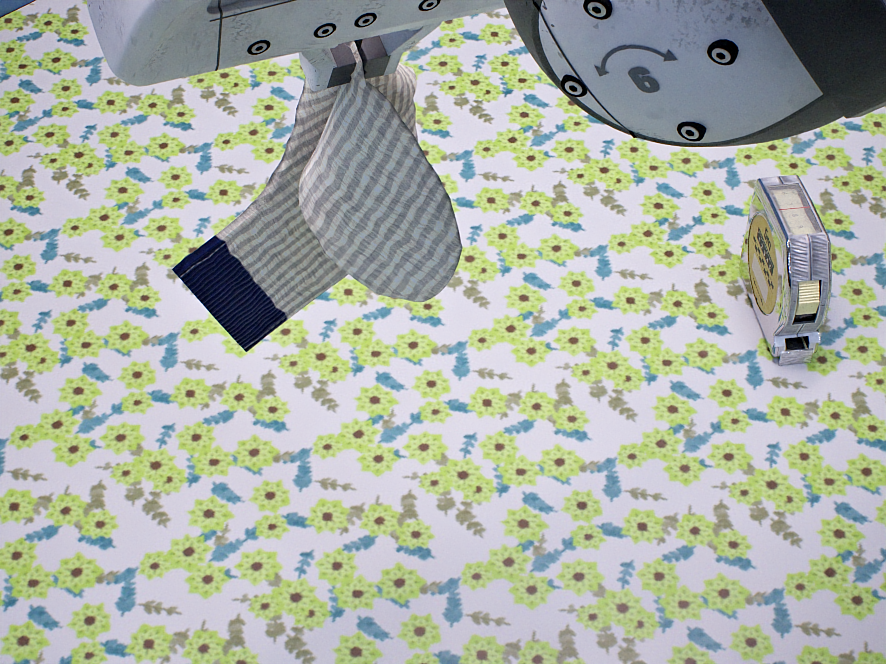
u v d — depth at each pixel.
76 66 1.212
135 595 0.928
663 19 0.419
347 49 0.692
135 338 1.047
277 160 1.151
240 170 1.145
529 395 1.021
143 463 0.986
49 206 1.121
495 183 1.139
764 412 1.014
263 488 0.975
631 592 0.932
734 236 1.109
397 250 0.732
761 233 1.033
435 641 0.911
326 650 0.907
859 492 0.977
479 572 0.939
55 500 0.968
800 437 1.002
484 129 1.173
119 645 0.907
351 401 1.017
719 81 0.428
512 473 0.983
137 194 1.129
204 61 0.628
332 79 0.695
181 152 1.156
